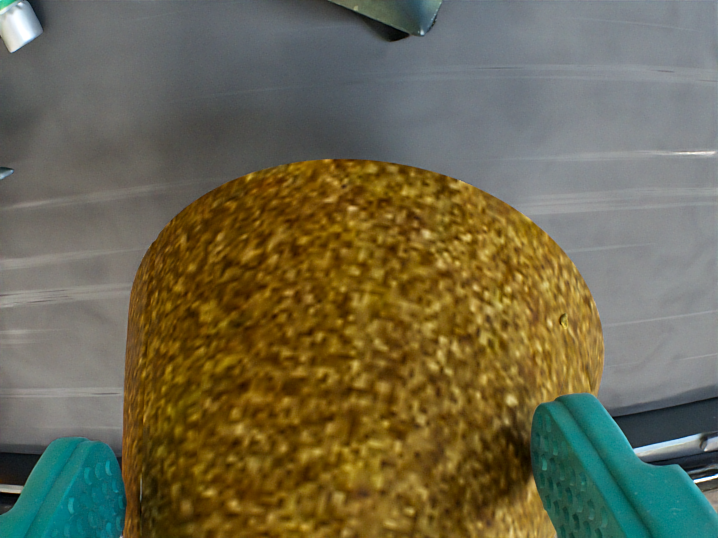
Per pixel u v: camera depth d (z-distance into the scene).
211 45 0.174
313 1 0.167
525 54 0.180
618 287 0.248
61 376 0.267
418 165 0.206
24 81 0.174
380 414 0.096
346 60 0.180
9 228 0.211
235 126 0.193
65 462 0.088
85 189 0.203
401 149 0.202
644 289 0.250
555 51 0.180
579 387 0.127
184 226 0.136
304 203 0.123
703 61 0.180
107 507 0.094
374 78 0.185
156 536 0.093
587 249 0.234
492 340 0.110
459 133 0.199
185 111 0.188
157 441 0.105
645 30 0.174
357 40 0.176
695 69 0.182
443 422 0.098
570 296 0.131
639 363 0.284
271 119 0.192
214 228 0.128
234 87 0.184
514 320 0.115
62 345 0.253
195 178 0.204
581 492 0.079
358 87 0.186
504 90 0.189
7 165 0.193
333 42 0.176
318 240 0.116
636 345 0.274
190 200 0.210
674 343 0.276
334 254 0.114
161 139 0.193
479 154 0.204
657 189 0.216
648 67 0.183
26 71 0.171
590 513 0.073
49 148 0.191
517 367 0.111
